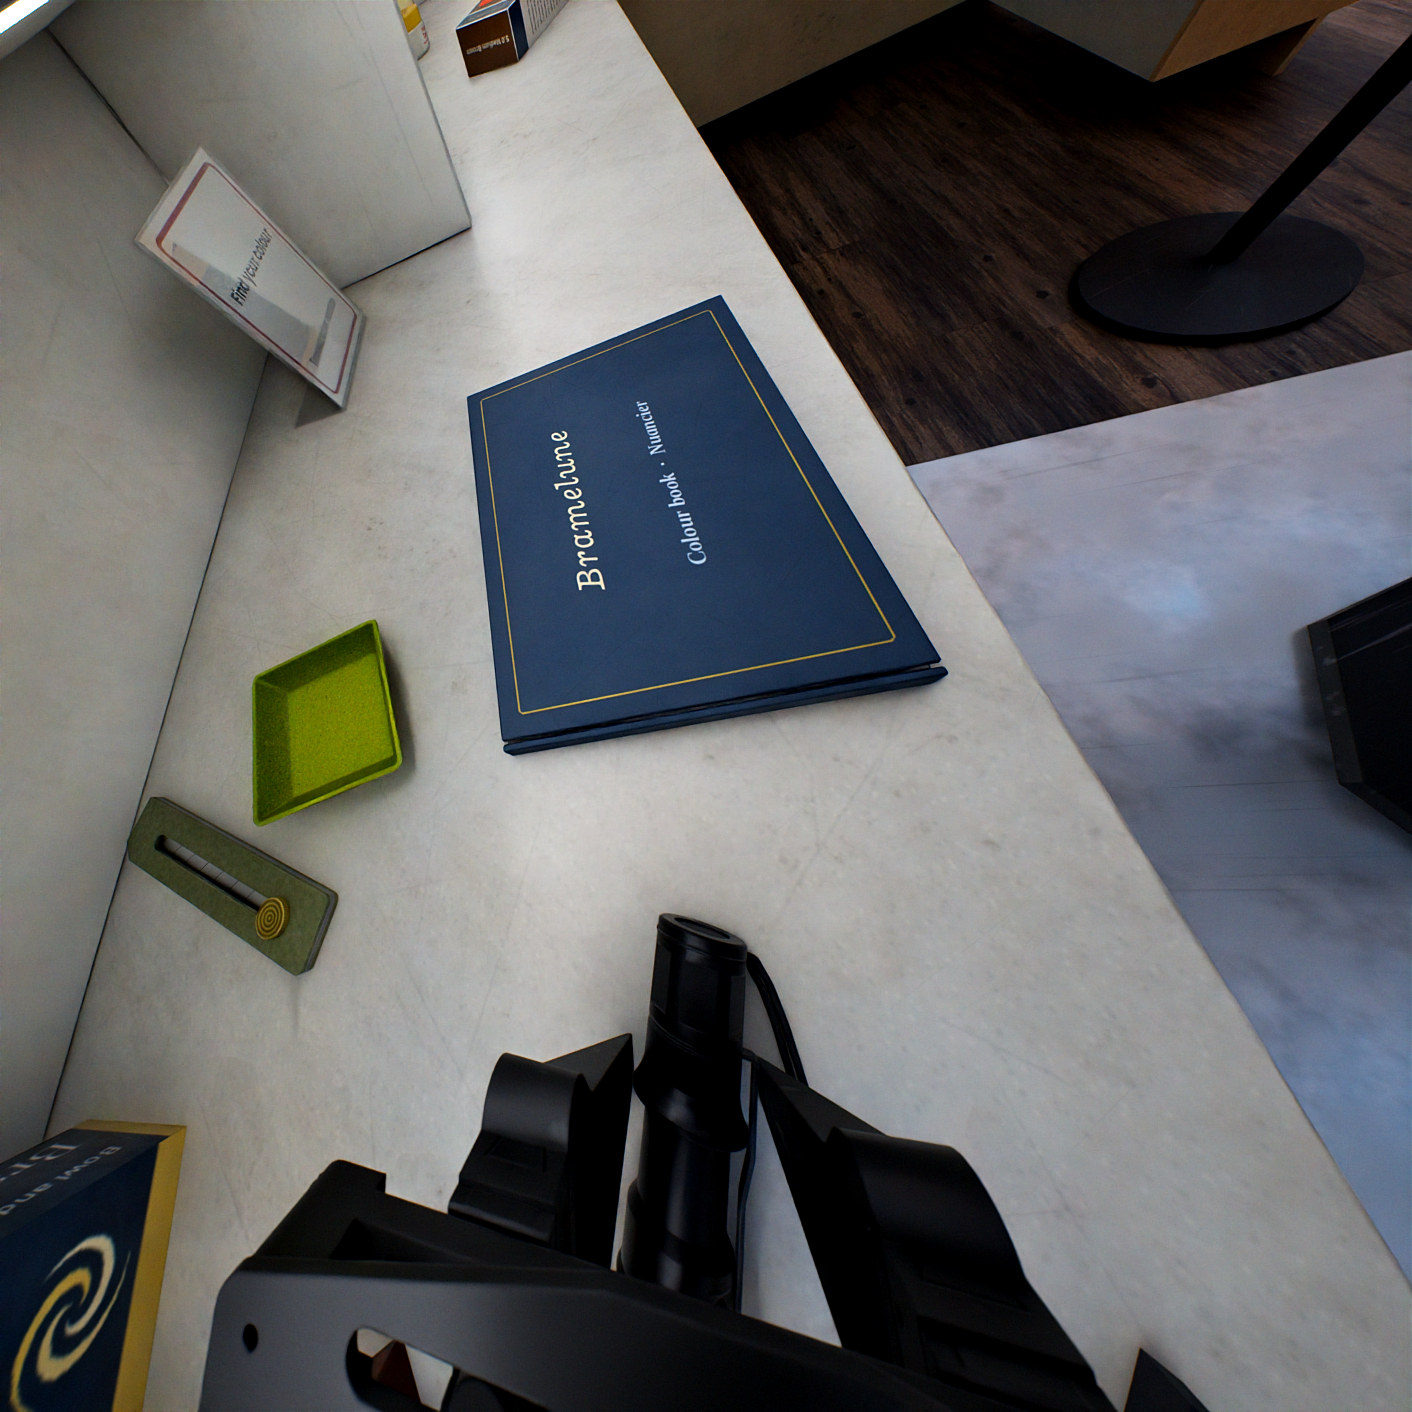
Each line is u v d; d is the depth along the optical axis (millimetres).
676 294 303
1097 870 136
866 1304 91
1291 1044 189
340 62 342
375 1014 187
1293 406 276
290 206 417
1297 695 228
